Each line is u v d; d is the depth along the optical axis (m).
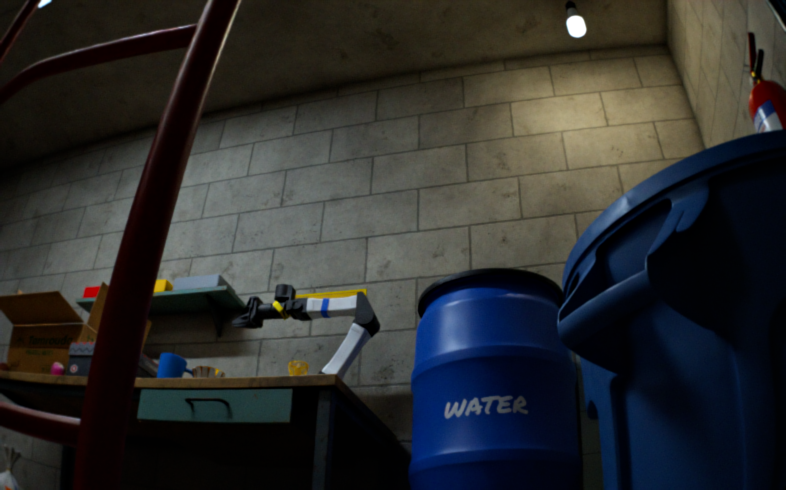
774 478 0.428
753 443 0.467
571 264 0.793
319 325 2.420
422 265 2.443
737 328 0.531
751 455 0.462
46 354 2.039
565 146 2.564
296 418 1.593
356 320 2.093
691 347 0.582
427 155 2.727
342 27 2.802
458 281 1.829
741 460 0.481
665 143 2.440
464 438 1.546
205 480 2.184
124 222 3.029
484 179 2.581
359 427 1.803
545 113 2.684
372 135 2.874
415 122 2.849
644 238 0.663
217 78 3.082
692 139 2.414
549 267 2.295
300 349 2.385
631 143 2.485
